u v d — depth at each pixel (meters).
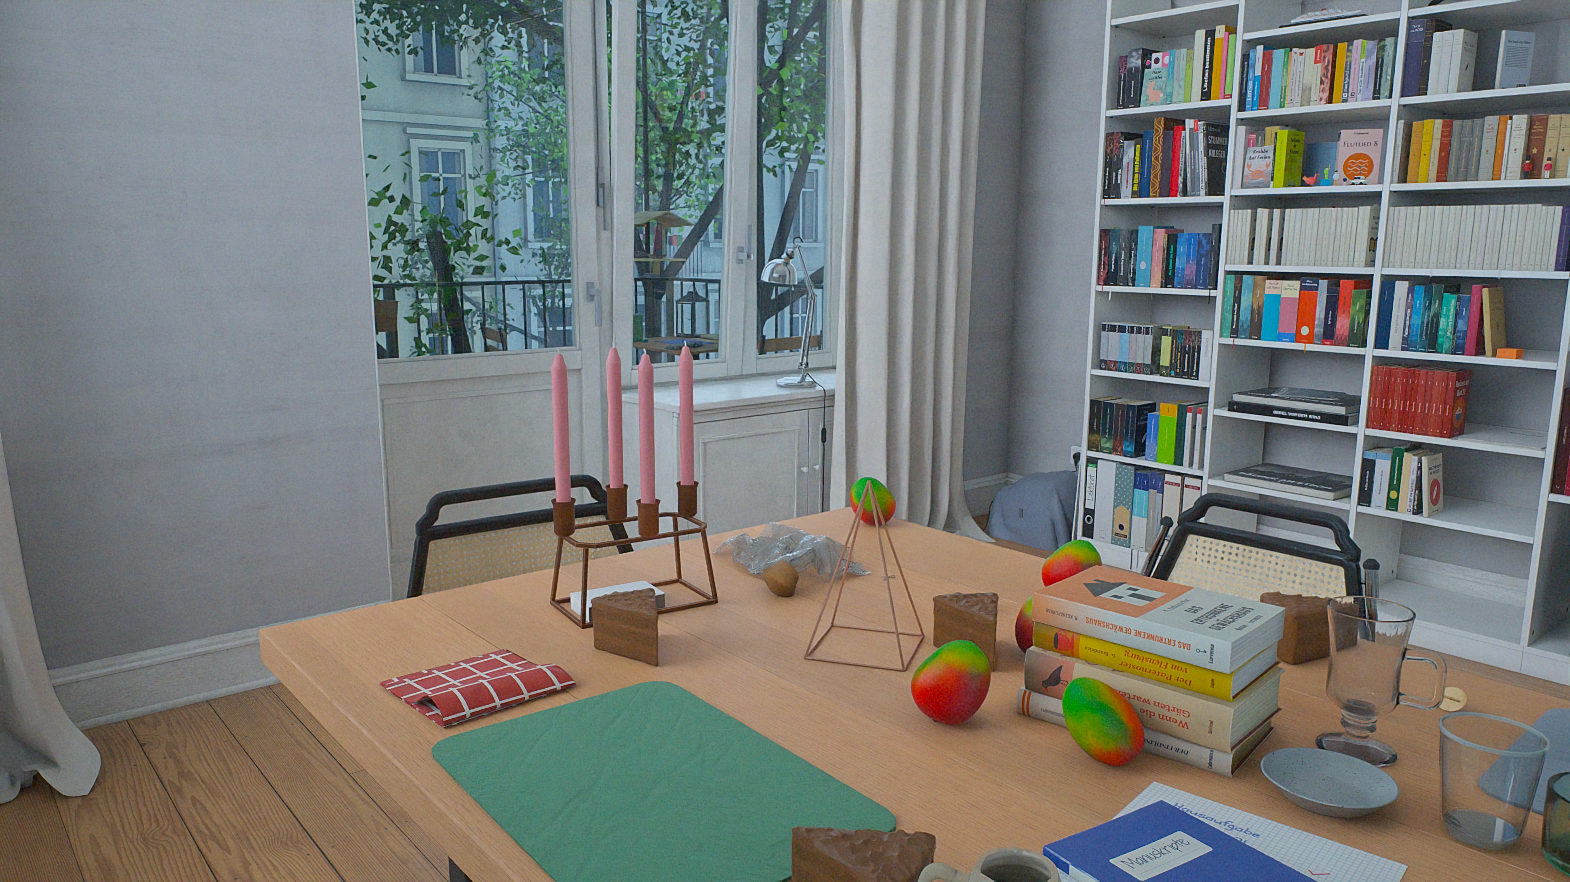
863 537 1.846
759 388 4.268
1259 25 3.685
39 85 2.574
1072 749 1.081
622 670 1.275
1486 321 3.180
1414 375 3.349
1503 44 3.181
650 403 1.405
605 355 4.155
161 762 2.634
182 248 2.813
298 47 2.920
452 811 0.960
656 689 1.212
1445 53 3.184
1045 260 4.833
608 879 0.852
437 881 2.152
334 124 3.006
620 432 1.502
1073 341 4.769
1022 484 4.612
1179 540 1.918
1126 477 4.159
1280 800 0.984
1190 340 3.901
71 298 2.675
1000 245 4.874
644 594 1.334
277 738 2.762
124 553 2.828
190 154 2.794
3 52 2.522
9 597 2.475
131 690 2.870
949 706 1.109
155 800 2.456
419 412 3.724
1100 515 4.267
